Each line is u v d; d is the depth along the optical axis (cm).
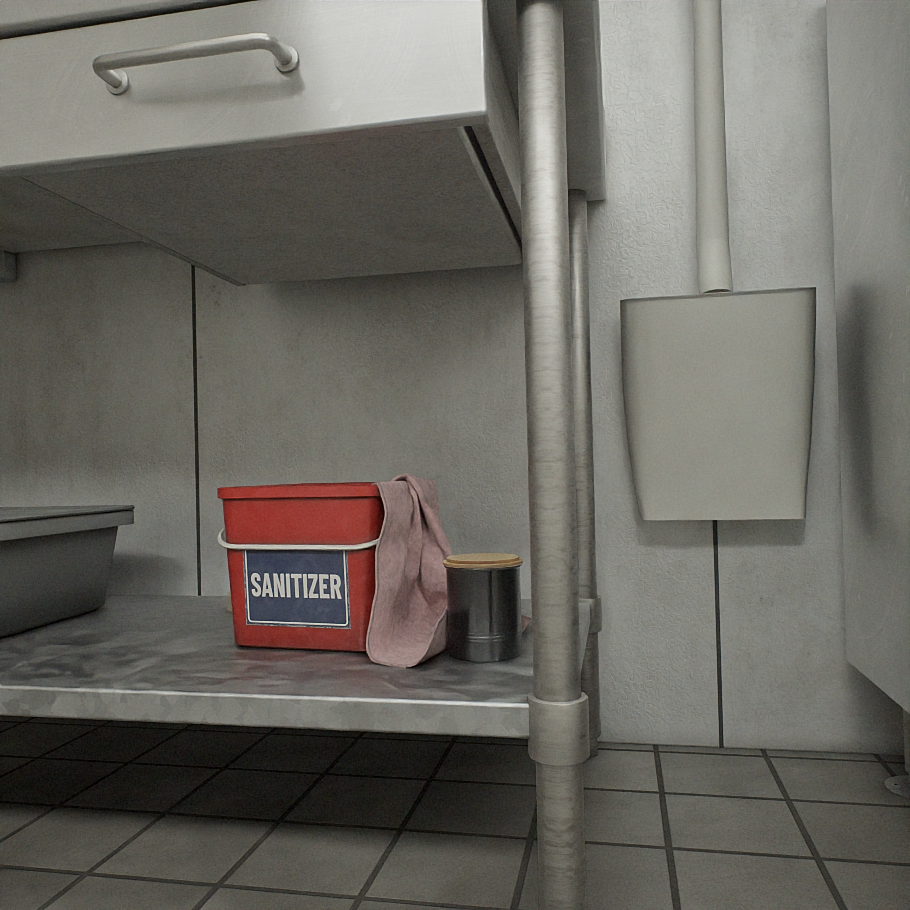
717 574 121.6
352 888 82.9
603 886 82.1
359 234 100.5
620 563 124.6
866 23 96.2
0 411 147.4
